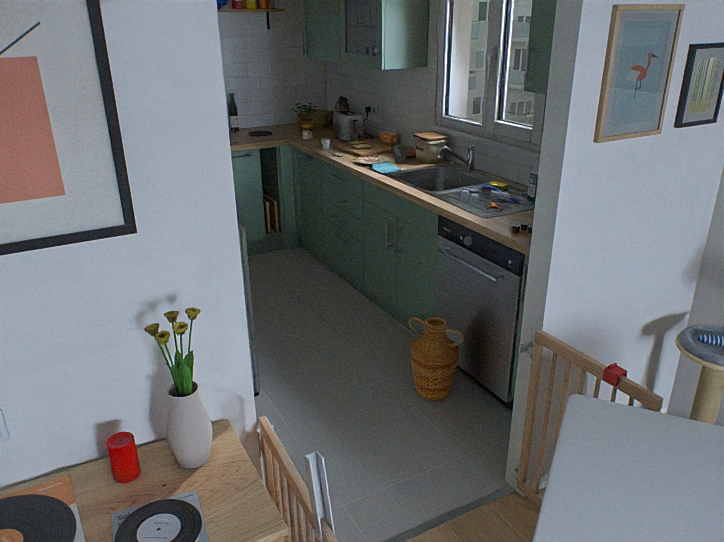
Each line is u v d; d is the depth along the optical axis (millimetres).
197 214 1387
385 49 3652
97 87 1183
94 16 1133
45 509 1313
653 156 2083
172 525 1269
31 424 1373
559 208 1950
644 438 1408
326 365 3325
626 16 1783
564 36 1785
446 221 2942
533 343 2171
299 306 3989
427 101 3895
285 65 4911
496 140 3406
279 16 4760
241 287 1506
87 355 1379
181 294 1437
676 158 2147
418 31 3715
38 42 1111
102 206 1265
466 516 2327
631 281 2274
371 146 4067
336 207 4069
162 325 1441
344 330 3684
